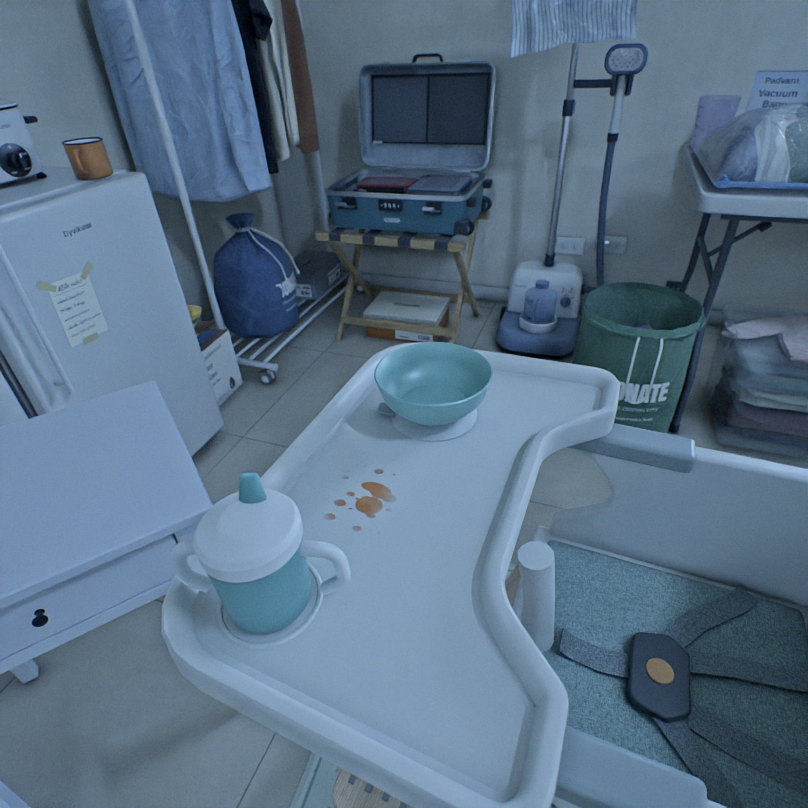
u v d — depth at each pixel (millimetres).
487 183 2027
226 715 1044
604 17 1488
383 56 2129
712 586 593
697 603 576
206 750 994
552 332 2076
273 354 2030
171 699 1074
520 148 2147
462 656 353
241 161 1625
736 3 1690
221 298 2039
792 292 2103
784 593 589
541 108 2042
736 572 599
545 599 493
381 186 2051
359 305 2583
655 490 580
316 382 2028
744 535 567
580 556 632
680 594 585
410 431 546
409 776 282
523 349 2093
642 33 1812
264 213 2596
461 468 503
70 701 1079
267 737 1008
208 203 2220
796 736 466
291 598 360
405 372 591
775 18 1679
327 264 2462
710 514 569
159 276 1387
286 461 497
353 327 2393
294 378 2058
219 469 1641
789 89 1564
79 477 781
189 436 1602
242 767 969
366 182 2098
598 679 514
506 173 2220
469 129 2084
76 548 671
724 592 585
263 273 1974
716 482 545
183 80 1565
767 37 1710
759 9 1680
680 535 601
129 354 1338
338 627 373
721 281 2170
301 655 358
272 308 2043
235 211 2390
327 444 540
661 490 577
